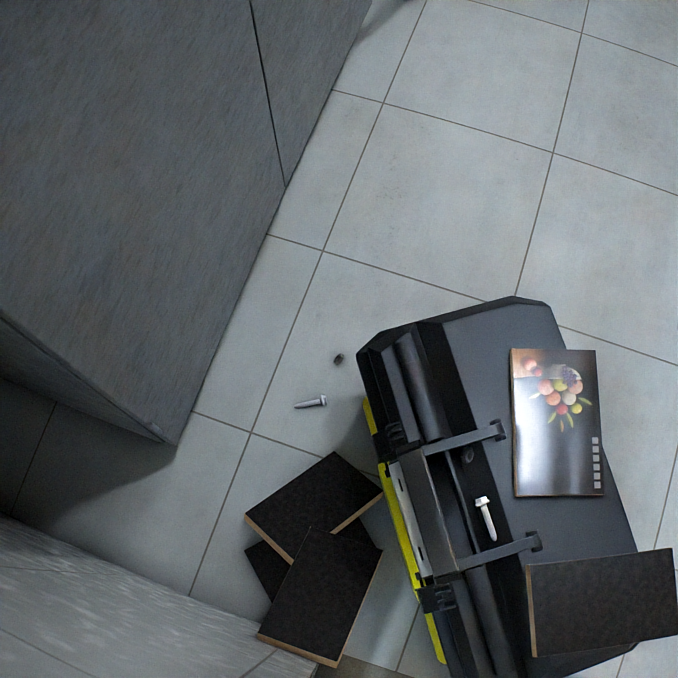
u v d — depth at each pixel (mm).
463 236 1203
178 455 1094
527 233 1203
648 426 1090
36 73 443
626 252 1188
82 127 526
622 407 1101
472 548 798
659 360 1125
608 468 805
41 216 513
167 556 1044
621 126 1274
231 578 1032
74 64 483
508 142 1264
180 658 546
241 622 943
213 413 1115
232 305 1070
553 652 724
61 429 1111
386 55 1335
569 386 822
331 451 1091
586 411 812
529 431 806
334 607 861
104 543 1051
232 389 1127
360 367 898
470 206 1222
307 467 1084
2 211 463
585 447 798
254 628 930
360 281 1181
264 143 968
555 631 732
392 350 858
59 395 945
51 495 1076
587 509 790
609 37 1349
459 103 1294
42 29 430
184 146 723
